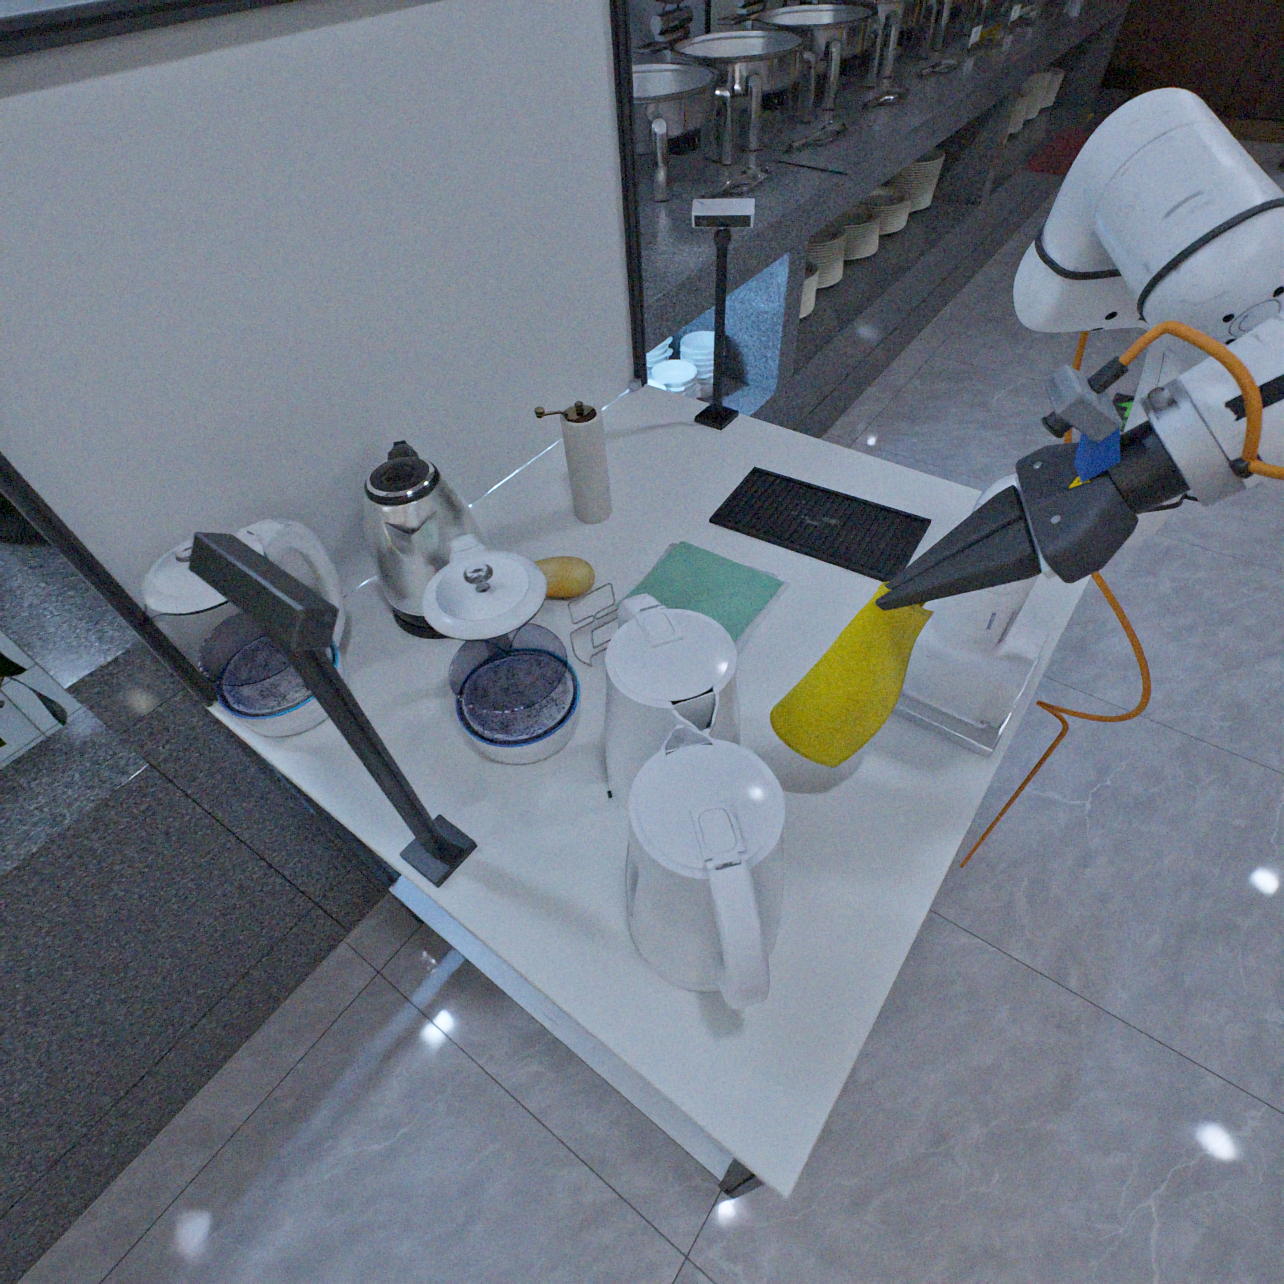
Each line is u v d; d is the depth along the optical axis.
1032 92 3.725
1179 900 1.489
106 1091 1.165
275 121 0.688
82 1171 1.198
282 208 0.727
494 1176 1.246
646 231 1.710
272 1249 1.197
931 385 2.893
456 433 1.053
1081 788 1.671
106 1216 1.240
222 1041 1.350
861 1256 1.148
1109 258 0.512
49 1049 1.038
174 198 0.650
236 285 0.724
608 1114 1.297
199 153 0.651
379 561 0.870
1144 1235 1.145
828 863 0.715
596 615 0.922
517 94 0.887
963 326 3.210
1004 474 2.478
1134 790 1.660
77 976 1.024
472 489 1.132
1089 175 0.473
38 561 1.001
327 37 0.692
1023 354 3.015
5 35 0.514
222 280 0.712
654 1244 1.173
